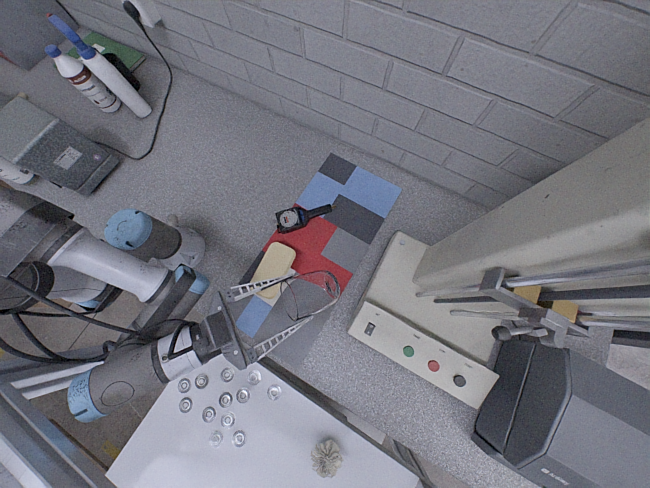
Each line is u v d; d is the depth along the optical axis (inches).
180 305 14.82
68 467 9.01
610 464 14.28
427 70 17.45
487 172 22.71
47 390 12.38
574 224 7.36
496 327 9.72
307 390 44.79
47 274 12.99
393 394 21.74
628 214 5.95
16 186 29.00
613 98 13.48
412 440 20.68
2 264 9.82
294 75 24.40
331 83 22.93
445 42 15.37
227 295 14.81
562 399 15.17
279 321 23.69
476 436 19.92
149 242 19.28
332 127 28.54
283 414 27.48
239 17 21.58
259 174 28.76
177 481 25.77
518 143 18.71
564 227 7.70
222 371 28.77
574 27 11.91
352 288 24.61
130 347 12.81
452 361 19.03
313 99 26.05
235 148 29.93
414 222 26.59
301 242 26.04
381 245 25.89
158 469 26.12
